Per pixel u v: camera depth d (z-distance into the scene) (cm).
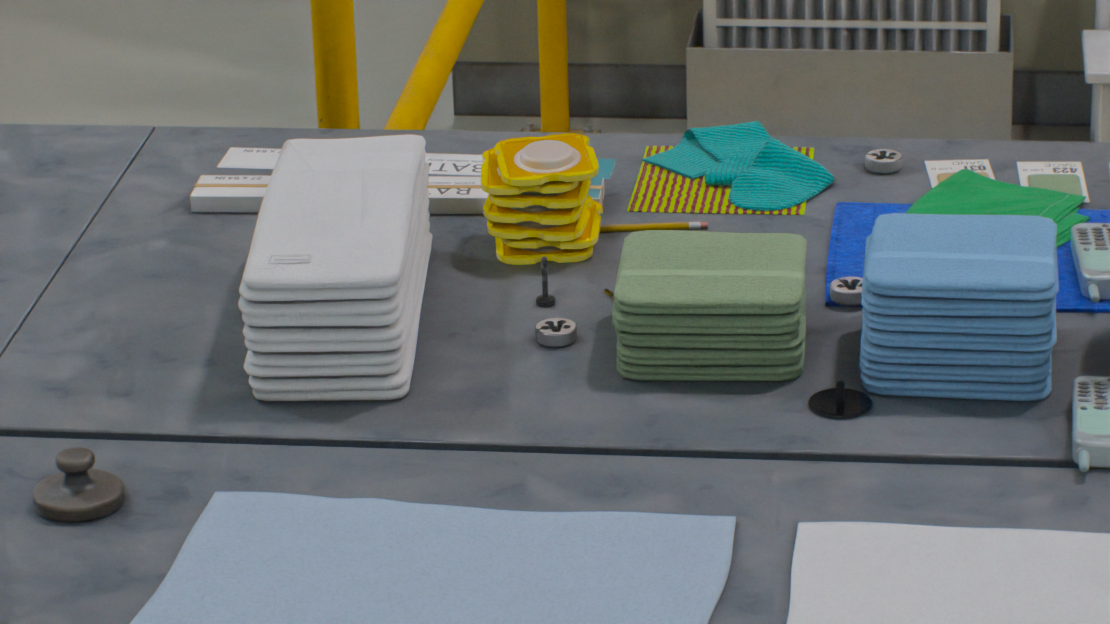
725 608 238.6
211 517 253.4
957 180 312.8
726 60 524.1
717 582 241.2
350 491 258.1
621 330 274.2
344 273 269.3
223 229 310.8
